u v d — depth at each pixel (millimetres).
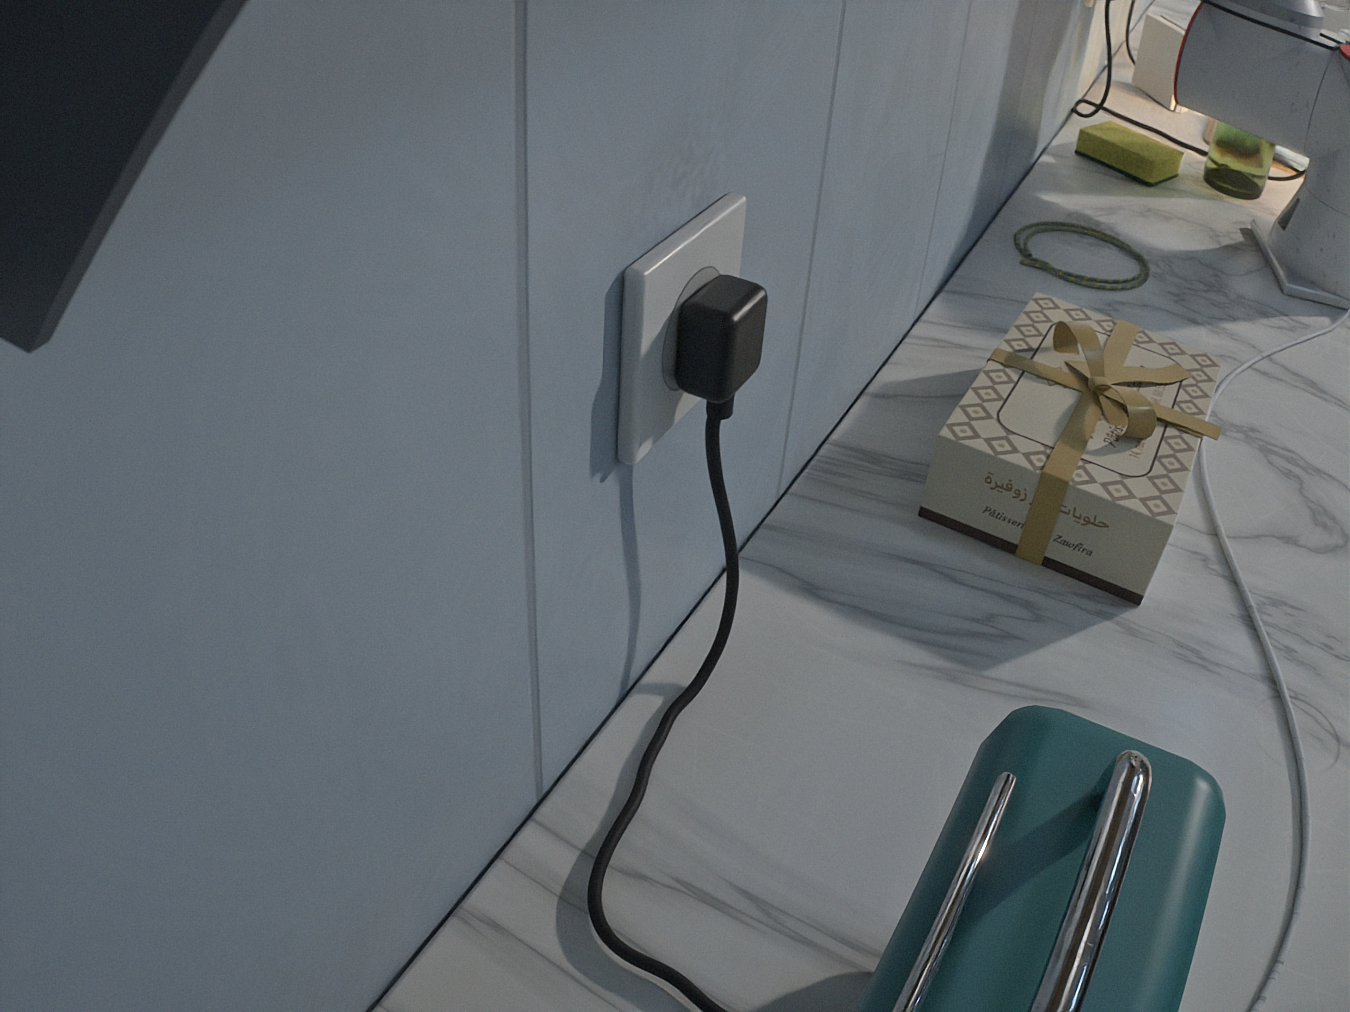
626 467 447
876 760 510
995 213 1009
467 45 265
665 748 511
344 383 272
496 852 466
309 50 219
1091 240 974
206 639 256
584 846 467
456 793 411
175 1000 286
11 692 204
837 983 420
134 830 252
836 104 518
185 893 278
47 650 210
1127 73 1443
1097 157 1130
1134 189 1087
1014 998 258
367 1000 401
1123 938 271
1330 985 408
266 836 306
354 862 358
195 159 204
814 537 633
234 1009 317
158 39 101
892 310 762
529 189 315
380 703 340
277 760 299
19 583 198
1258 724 530
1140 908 279
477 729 408
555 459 390
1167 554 634
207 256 216
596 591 464
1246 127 940
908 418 730
